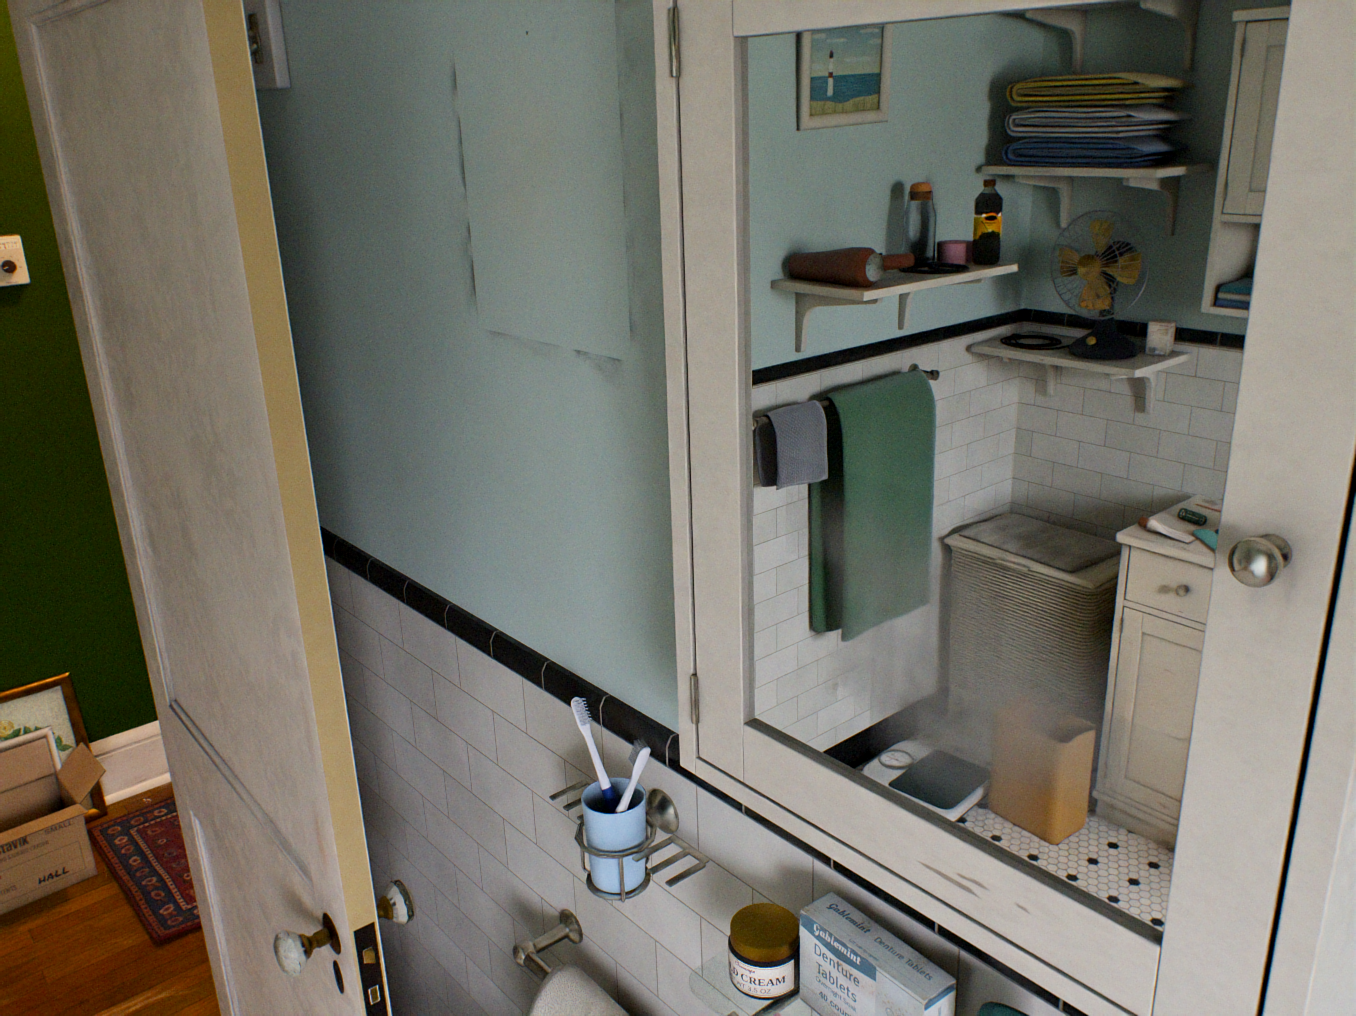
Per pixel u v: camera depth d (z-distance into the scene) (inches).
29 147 107.48
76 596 119.81
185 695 68.09
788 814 31.58
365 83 50.07
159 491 60.82
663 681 43.56
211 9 37.61
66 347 113.58
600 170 38.92
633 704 45.61
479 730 57.30
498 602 52.37
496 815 58.22
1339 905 20.81
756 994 37.56
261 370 41.56
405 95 47.68
